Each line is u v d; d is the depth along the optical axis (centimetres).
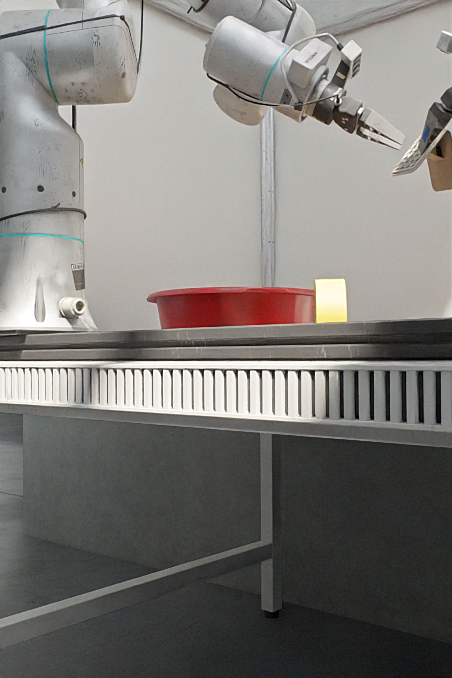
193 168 204.2
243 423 65.9
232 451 249.0
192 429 260.8
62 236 95.6
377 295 203.0
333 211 212.4
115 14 94.6
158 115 194.6
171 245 197.4
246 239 220.7
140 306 188.9
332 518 223.5
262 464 221.6
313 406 56.6
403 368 51.2
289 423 62.6
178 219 199.5
